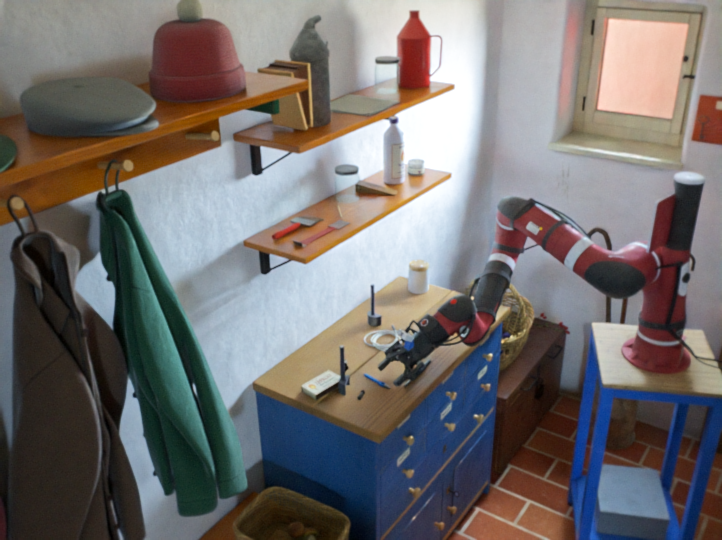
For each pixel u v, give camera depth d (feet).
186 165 5.940
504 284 7.883
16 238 4.388
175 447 5.619
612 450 10.549
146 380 5.462
